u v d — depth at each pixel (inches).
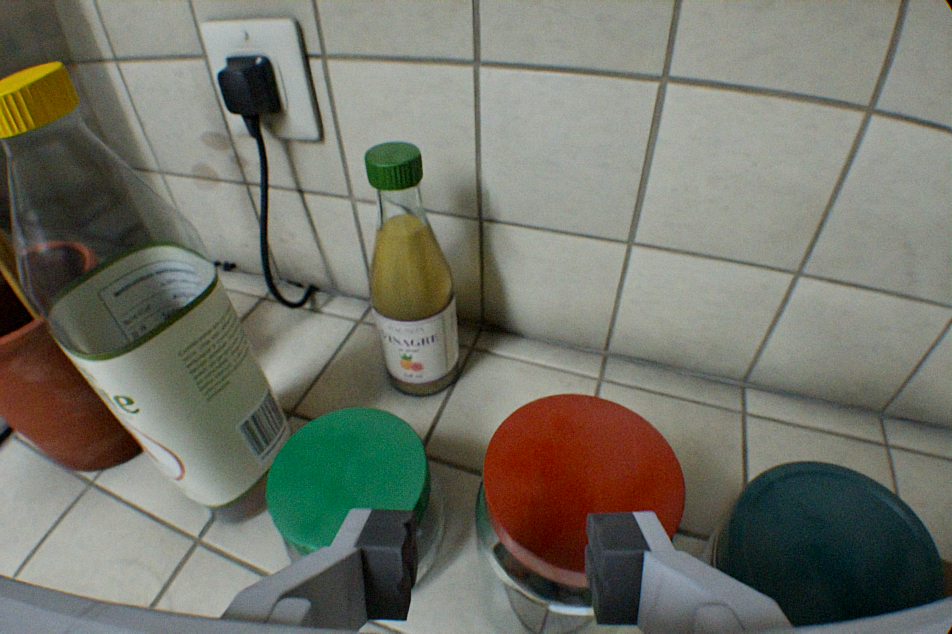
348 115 13.42
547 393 14.80
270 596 3.10
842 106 9.14
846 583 7.13
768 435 13.32
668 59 9.87
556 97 11.19
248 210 17.41
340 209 15.83
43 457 13.55
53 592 2.60
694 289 13.20
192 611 10.45
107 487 12.83
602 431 7.95
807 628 2.31
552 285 14.83
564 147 11.91
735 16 8.83
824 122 9.44
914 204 9.66
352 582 3.69
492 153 12.69
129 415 8.81
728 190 11.15
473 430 13.92
